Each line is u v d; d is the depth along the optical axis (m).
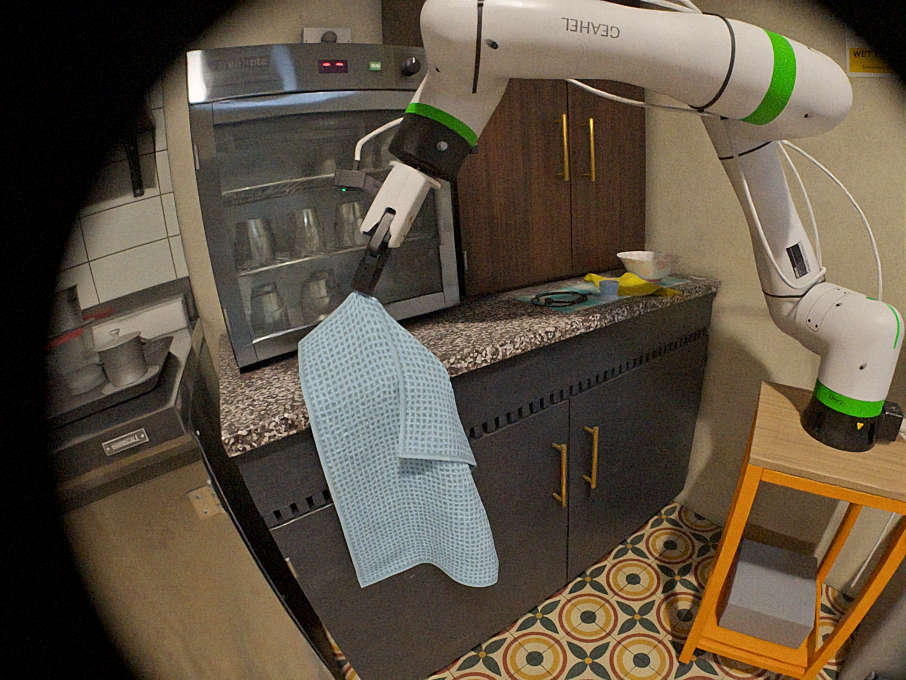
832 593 1.015
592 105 0.922
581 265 1.083
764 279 0.702
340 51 0.498
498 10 0.294
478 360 0.634
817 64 0.331
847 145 0.692
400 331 0.552
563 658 0.965
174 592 0.431
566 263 1.046
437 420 0.575
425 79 0.431
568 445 0.888
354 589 0.634
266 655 0.557
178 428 0.377
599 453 0.969
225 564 0.479
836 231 0.793
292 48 0.451
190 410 0.444
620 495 1.108
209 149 0.440
